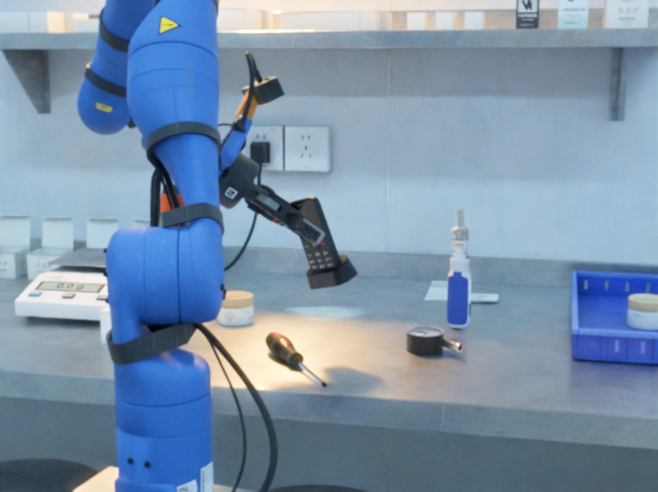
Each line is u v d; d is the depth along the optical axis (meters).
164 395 0.932
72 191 2.113
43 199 2.131
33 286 1.688
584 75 1.842
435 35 1.691
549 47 1.832
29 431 2.242
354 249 1.999
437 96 1.908
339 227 1.998
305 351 1.489
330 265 1.413
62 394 1.391
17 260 1.984
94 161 2.089
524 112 1.878
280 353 1.430
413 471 2.055
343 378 1.365
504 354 1.472
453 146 1.918
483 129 1.900
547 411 1.242
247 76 1.984
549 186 1.892
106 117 1.291
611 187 1.867
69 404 2.207
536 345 1.517
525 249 1.923
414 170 1.943
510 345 1.517
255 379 1.361
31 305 1.644
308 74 1.956
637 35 1.620
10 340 1.549
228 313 1.625
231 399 1.335
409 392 1.308
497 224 1.926
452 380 1.355
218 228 0.956
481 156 1.910
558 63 1.849
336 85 1.948
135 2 1.167
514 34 1.662
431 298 1.800
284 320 1.662
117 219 1.990
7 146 2.128
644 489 1.955
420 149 1.933
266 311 1.720
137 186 2.078
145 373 0.926
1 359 1.453
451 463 2.034
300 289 1.881
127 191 2.085
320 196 1.995
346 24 1.774
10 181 2.141
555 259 1.900
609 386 1.330
